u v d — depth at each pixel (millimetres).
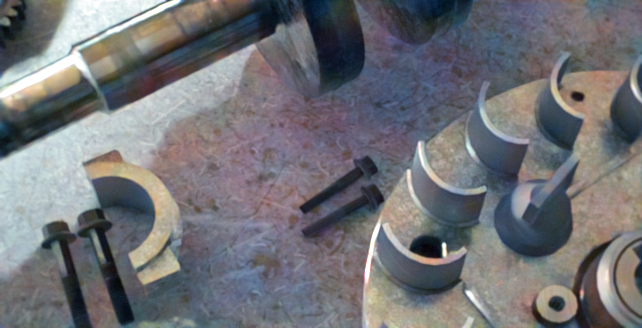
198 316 397
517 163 395
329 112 432
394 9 423
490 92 436
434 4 392
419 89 437
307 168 422
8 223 411
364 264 406
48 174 419
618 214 397
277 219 413
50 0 452
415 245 399
